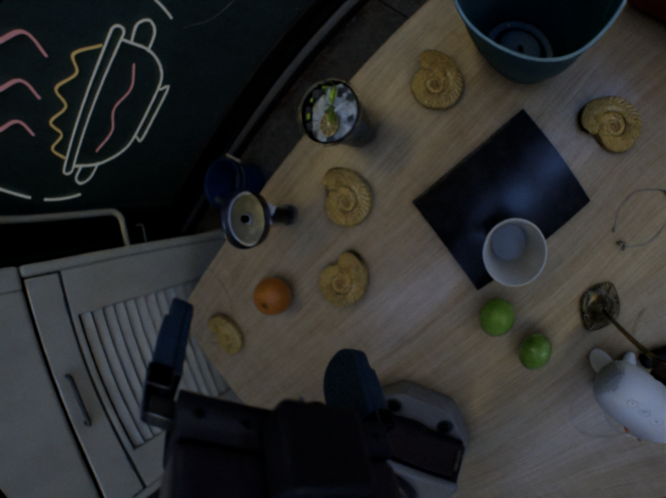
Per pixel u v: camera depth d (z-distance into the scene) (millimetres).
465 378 502
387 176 511
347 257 541
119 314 651
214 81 1067
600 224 377
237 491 80
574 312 411
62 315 501
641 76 315
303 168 571
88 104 717
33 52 528
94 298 587
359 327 571
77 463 444
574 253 403
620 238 363
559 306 422
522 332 453
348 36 1231
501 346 470
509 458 477
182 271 850
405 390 514
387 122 497
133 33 649
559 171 389
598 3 248
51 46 541
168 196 1405
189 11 726
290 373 654
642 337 358
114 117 839
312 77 1332
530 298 442
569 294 413
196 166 1368
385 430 138
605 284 378
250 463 92
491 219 445
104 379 563
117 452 515
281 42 1100
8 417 384
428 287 509
